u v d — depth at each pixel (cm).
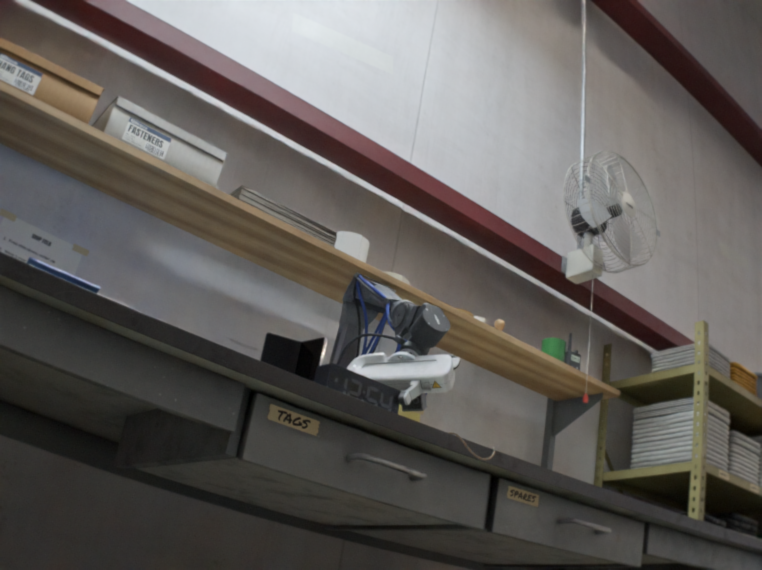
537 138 309.8
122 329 94.3
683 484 277.8
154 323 95.4
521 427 261.9
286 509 146.0
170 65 206.5
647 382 285.8
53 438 159.7
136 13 185.7
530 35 328.1
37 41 188.1
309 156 234.9
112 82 199.5
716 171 414.1
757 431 320.6
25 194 177.6
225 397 103.1
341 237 207.6
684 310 350.6
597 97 349.3
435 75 280.7
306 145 231.9
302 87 240.1
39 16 189.9
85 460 162.8
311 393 107.1
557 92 328.7
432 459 122.2
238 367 101.2
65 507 164.9
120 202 193.1
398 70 269.2
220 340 201.2
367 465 114.3
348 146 218.2
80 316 92.9
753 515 305.6
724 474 253.7
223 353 100.4
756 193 446.2
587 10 368.2
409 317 147.1
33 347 88.7
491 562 177.3
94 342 93.8
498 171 288.5
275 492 128.7
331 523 153.8
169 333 96.4
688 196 382.5
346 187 240.7
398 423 115.0
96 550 166.5
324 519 149.8
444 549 165.3
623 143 353.0
